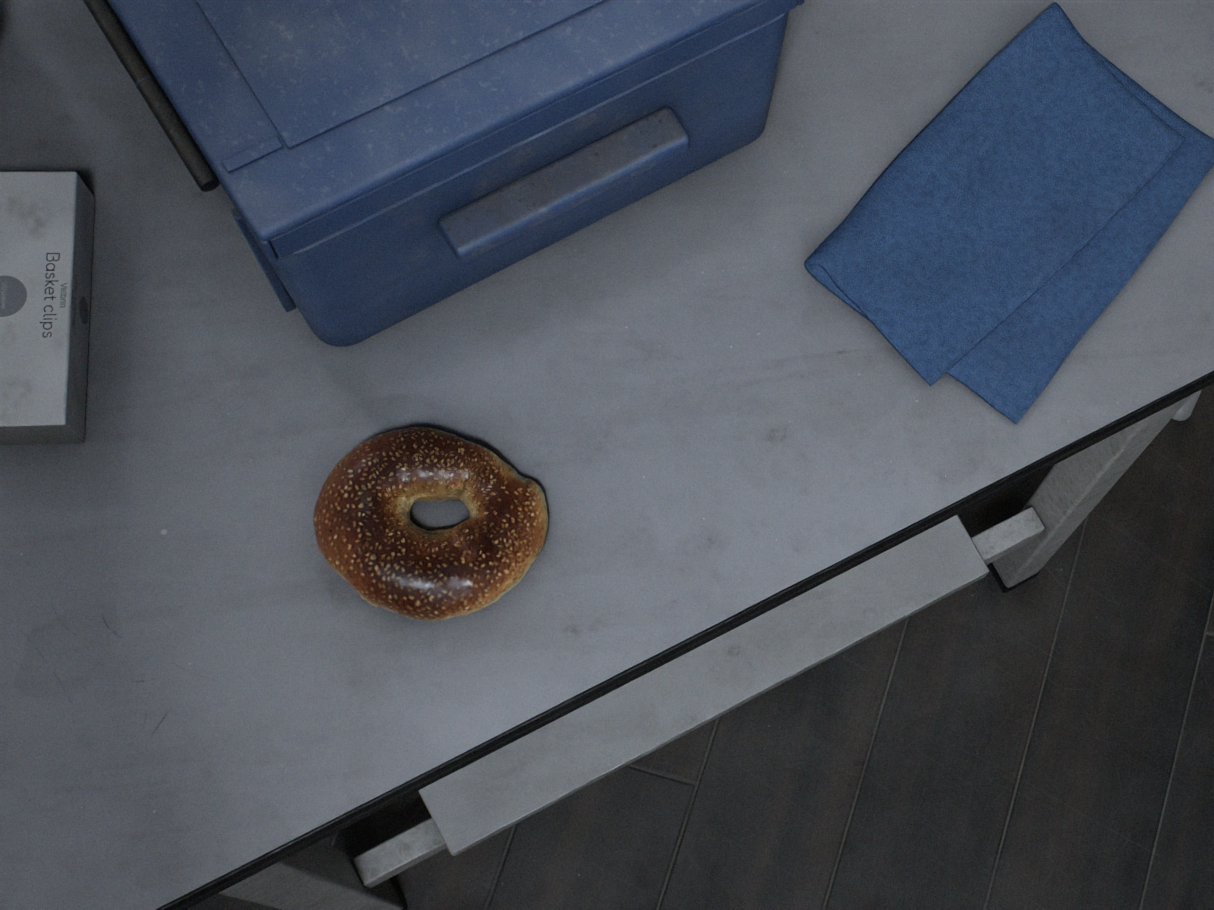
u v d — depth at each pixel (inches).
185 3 29.86
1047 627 71.28
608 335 36.35
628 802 66.52
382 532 33.34
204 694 33.11
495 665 34.22
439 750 33.62
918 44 39.41
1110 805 69.84
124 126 35.66
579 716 57.27
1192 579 72.94
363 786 33.20
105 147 35.47
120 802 32.36
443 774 34.22
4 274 33.27
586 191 32.86
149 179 35.47
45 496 33.52
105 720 32.68
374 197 30.07
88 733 32.57
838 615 59.69
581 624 34.72
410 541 33.44
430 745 33.61
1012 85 39.23
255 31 29.90
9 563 33.09
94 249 34.90
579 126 32.19
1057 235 38.51
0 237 33.44
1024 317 38.05
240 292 35.21
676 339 36.60
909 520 36.49
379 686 33.72
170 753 32.74
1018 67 39.29
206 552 33.79
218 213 35.54
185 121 29.42
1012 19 40.00
